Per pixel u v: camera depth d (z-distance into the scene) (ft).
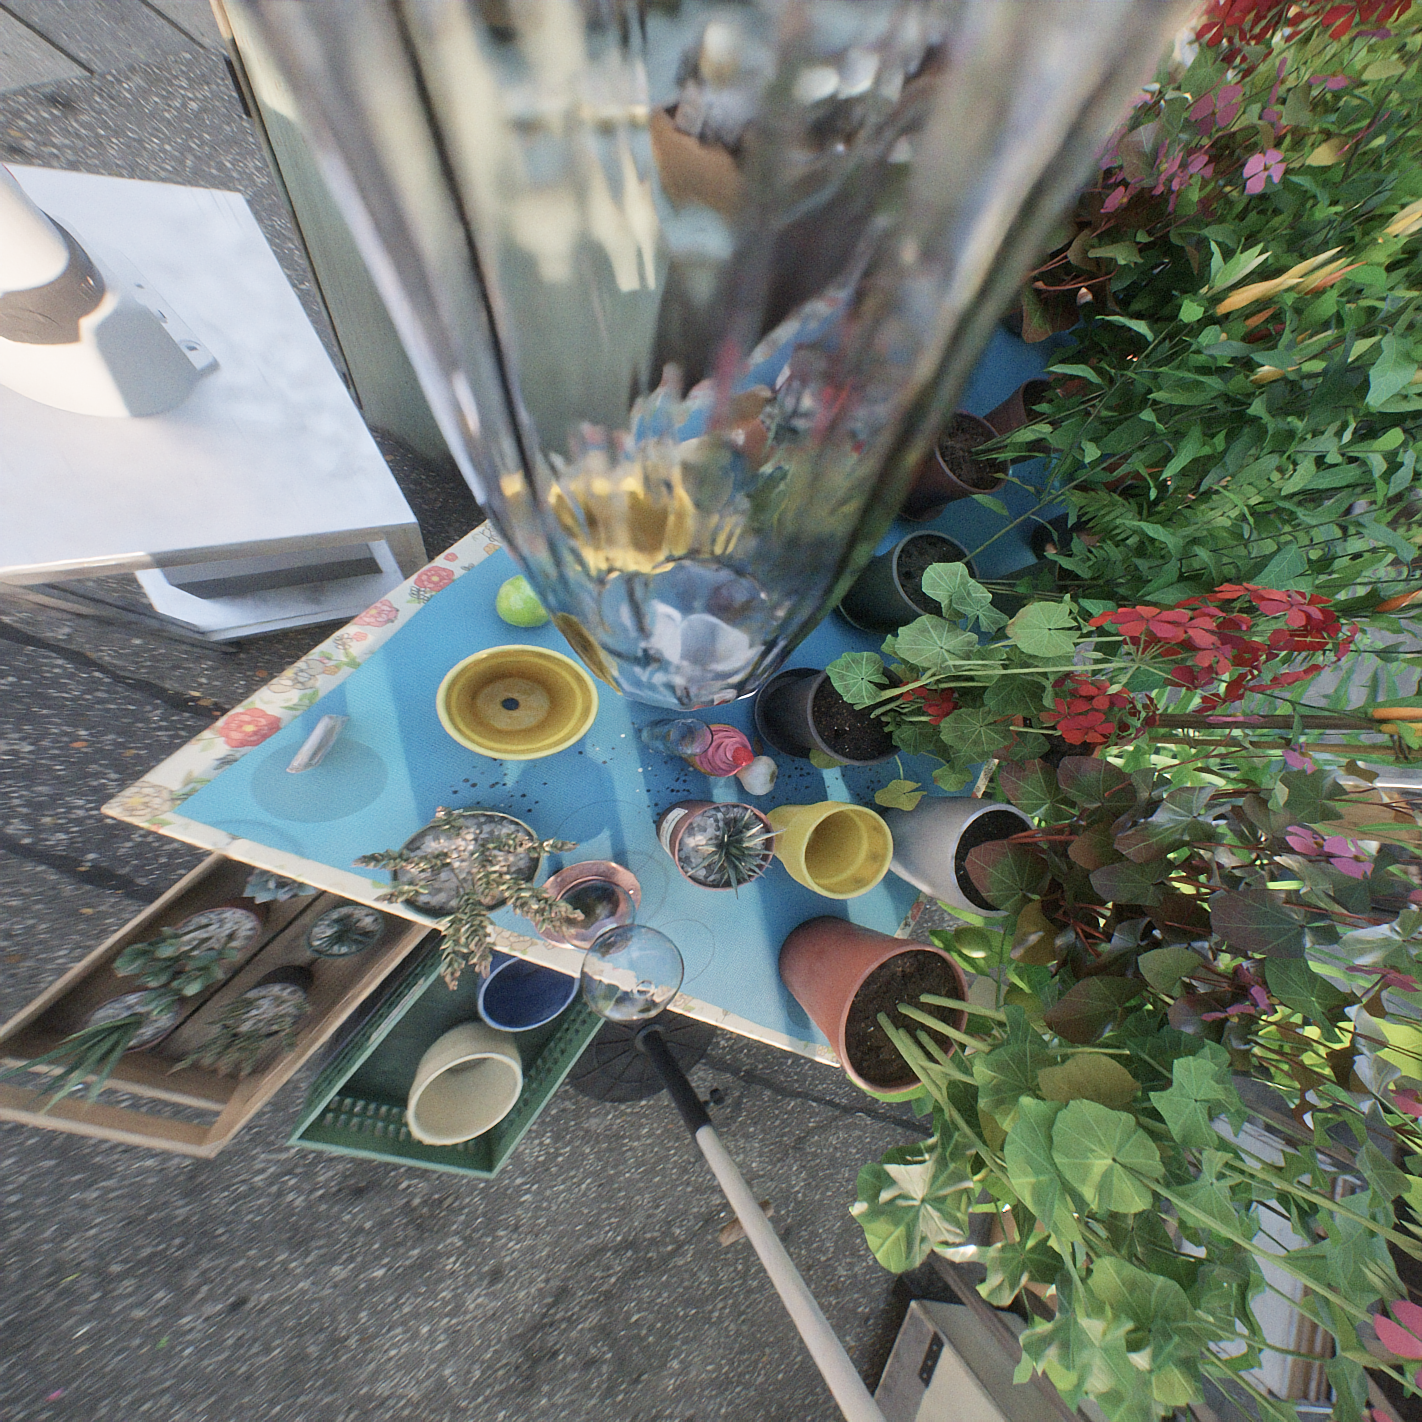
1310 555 1.586
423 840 1.055
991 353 2.522
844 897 1.396
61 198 1.532
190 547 1.572
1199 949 1.111
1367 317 1.449
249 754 1.138
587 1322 3.435
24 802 2.611
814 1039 1.668
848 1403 1.703
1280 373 1.022
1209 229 1.267
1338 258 1.133
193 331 1.632
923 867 1.524
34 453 1.447
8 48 2.908
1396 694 2.271
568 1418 3.327
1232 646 0.767
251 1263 2.777
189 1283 2.670
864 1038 1.287
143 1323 2.586
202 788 1.098
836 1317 4.214
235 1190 2.782
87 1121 1.818
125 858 2.744
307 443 1.731
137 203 1.608
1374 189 1.347
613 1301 3.517
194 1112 2.748
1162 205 1.369
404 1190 3.095
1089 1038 1.045
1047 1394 3.493
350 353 2.733
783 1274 2.087
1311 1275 1.168
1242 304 1.008
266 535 1.654
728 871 1.253
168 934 1.928
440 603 1.337
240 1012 2.064
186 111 3.232
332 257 2.123
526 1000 2.655
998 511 1.458
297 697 1.192
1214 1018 0.960
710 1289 3.805
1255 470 1.333
